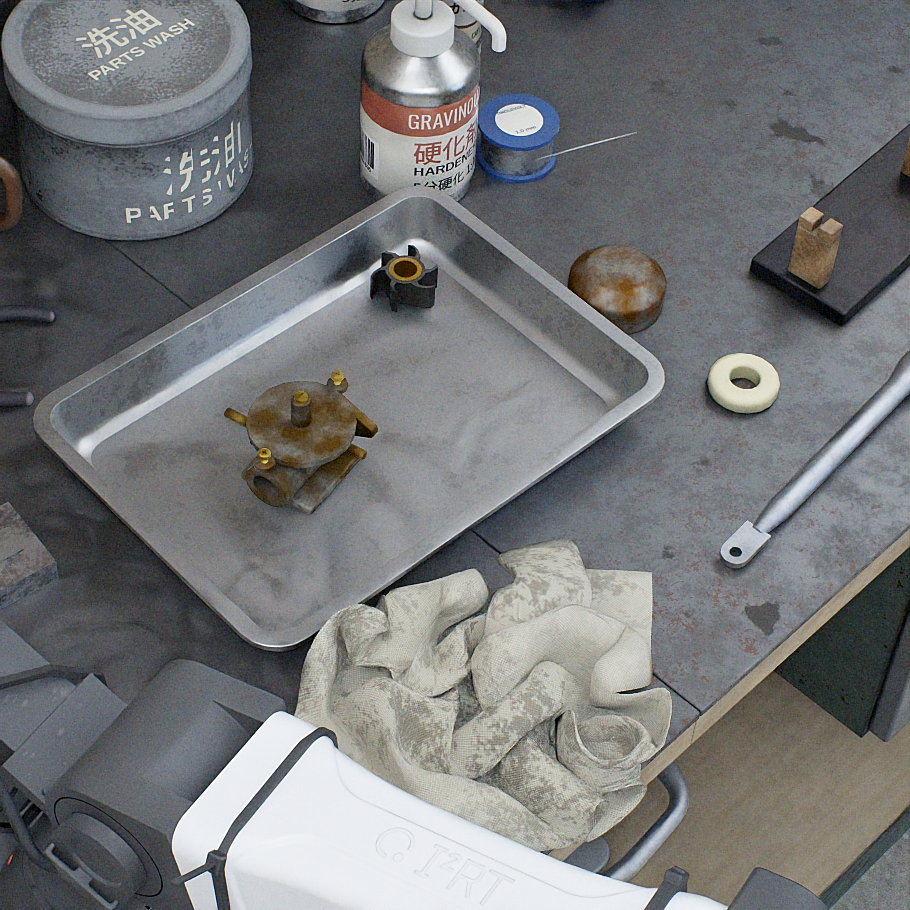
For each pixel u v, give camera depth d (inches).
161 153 50.95
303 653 45.24
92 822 29.55
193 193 52.35
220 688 30.42
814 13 59.67
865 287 52.21
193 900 29.57
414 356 50.63
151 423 48.97
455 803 41.45
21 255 52.38
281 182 54.42
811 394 50.54
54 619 45.53
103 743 30.14
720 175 55.27
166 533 46.97
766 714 74.95
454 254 52.40
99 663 44.86
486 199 54.33
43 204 53.13
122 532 47.08
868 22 59.51
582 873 27.36
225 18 52.37
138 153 50.76
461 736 42.76
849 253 52.94
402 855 27.87
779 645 46.07
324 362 50.39
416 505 47.76
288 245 52.99
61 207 52.63
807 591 46.83
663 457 49.11
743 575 47.04
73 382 47.97
